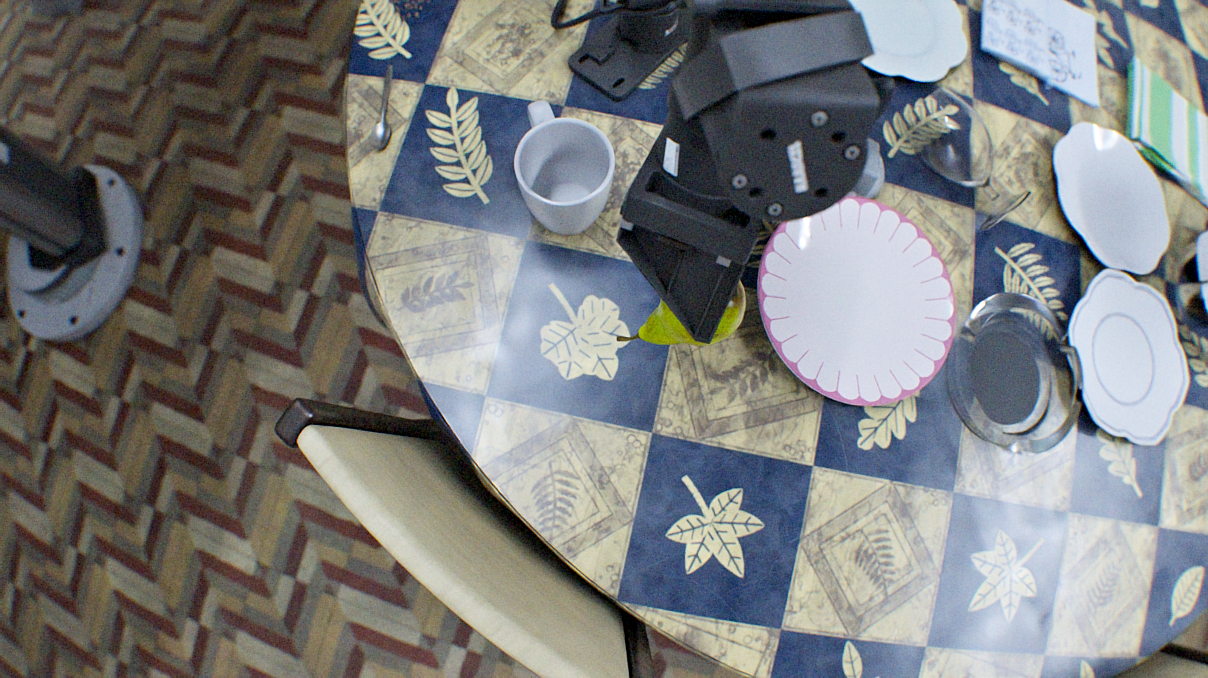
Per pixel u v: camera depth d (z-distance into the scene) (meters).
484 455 0.574
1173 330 0.607
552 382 0.589
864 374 0.587
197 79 1.475
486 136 0.637
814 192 0.259
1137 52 0.718
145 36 1.504
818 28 0.220
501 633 0.393
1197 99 0.711
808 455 0.584
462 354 0.591
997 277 0.629
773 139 0.231
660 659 1.242
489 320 0.599
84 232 1.216
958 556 0.569
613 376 0.592
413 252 0.609
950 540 0.572
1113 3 0.736
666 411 0.588
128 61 1.486
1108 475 0.590
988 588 0.563
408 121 0.638
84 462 1.263
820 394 0.596
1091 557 0.571
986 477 0.585
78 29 1.512
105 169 1.365
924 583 0.563
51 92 1.464
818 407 0.594
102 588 1.206
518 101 0.646
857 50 0.227
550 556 0.621
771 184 0.249
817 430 0.589
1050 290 0.629
